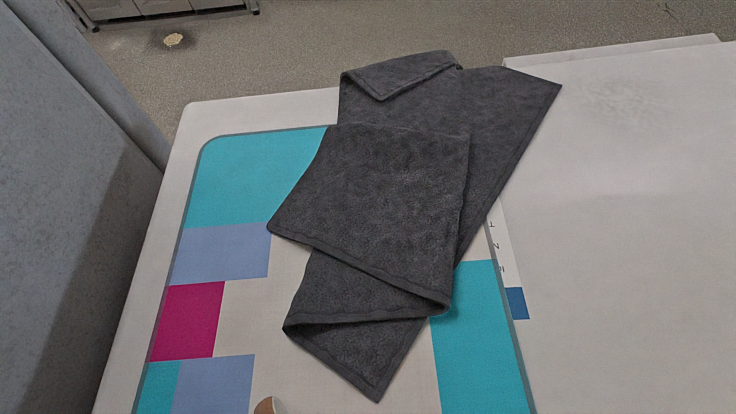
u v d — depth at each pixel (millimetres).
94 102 437
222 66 1915
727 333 286
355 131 394
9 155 323
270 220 368
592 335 293
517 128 406
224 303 331
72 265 374
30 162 341
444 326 304
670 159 373
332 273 326
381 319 305
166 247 369
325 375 292
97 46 2103
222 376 298
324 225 345
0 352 302
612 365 281
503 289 316
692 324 292
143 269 358
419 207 353
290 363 299
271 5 2181
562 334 295
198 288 340
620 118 406
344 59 1861
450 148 375
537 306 308
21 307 321
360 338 301
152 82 1893
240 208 383
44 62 366
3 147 319
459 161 369
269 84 1809
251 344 310
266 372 297
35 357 329
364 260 329
